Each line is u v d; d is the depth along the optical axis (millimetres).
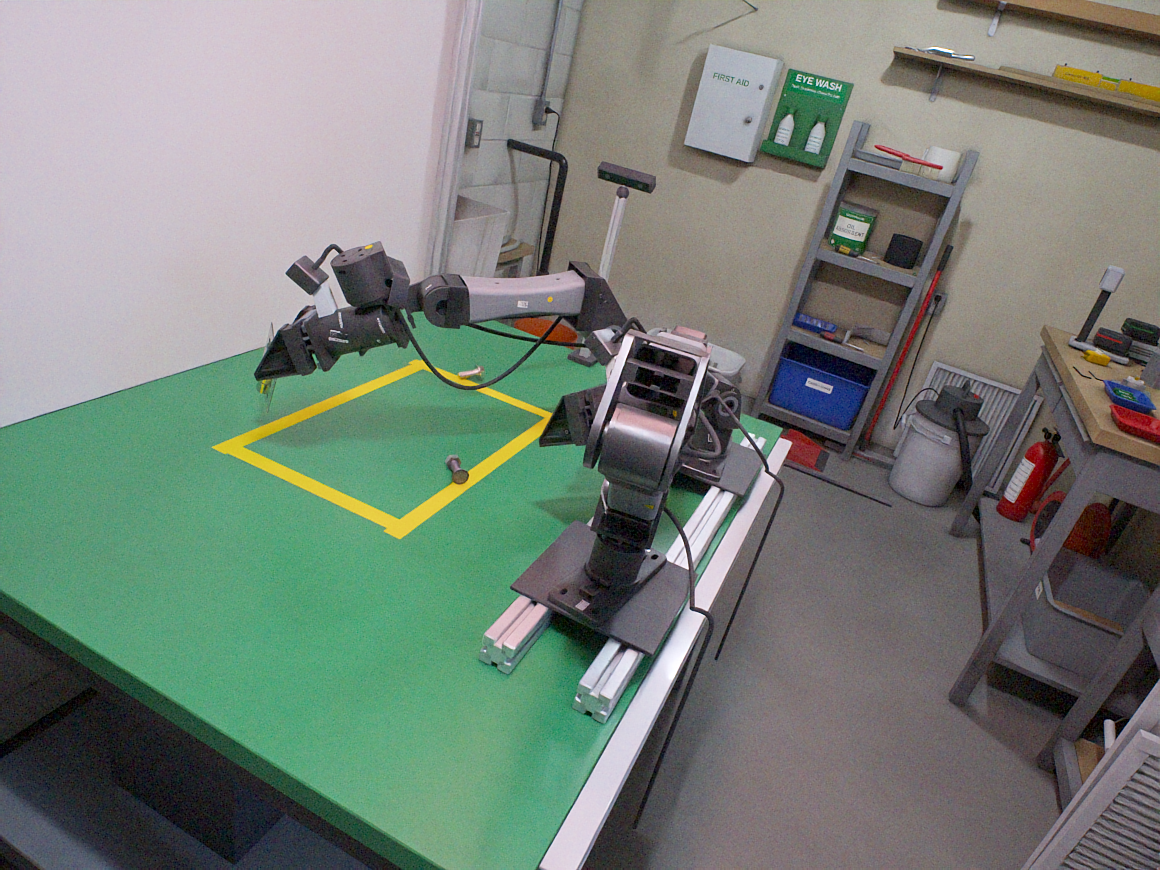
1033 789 1939
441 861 644
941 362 3568
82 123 991
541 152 3479
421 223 1777
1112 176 3059
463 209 2695
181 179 1158
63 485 966
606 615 891
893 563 2804
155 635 788
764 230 3694
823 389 3509
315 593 896
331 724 741
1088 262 3193
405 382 1455
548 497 1202
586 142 3906
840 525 2974
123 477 1008
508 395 1506
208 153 1184
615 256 4052
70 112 972
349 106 1423
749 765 1809
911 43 3187
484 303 1043
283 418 1236
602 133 3856
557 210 3553
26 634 825
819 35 3316
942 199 3338
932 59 2990
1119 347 2442
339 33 1333
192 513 975
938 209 3358
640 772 1722
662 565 1016
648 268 4000
